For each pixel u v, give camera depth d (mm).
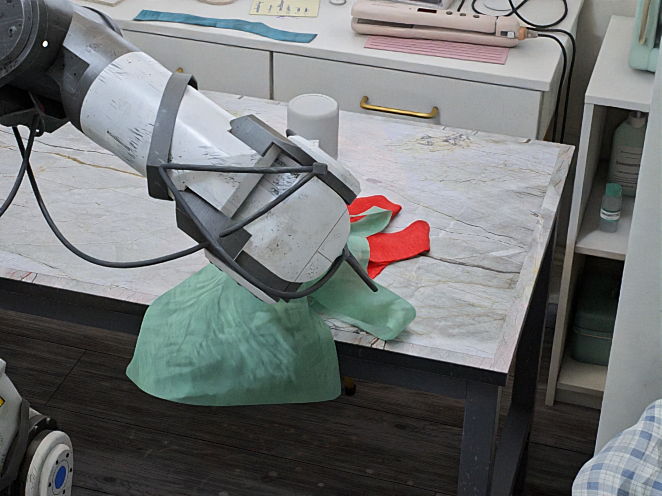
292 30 2487
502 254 1935
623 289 1505
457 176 2117
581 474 1359
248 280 1112
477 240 1965
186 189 1141
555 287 3060
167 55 2529
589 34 2746
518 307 1829
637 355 1545
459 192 2076
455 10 2576
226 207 1131
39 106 1243
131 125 1157
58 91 1242
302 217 1142
